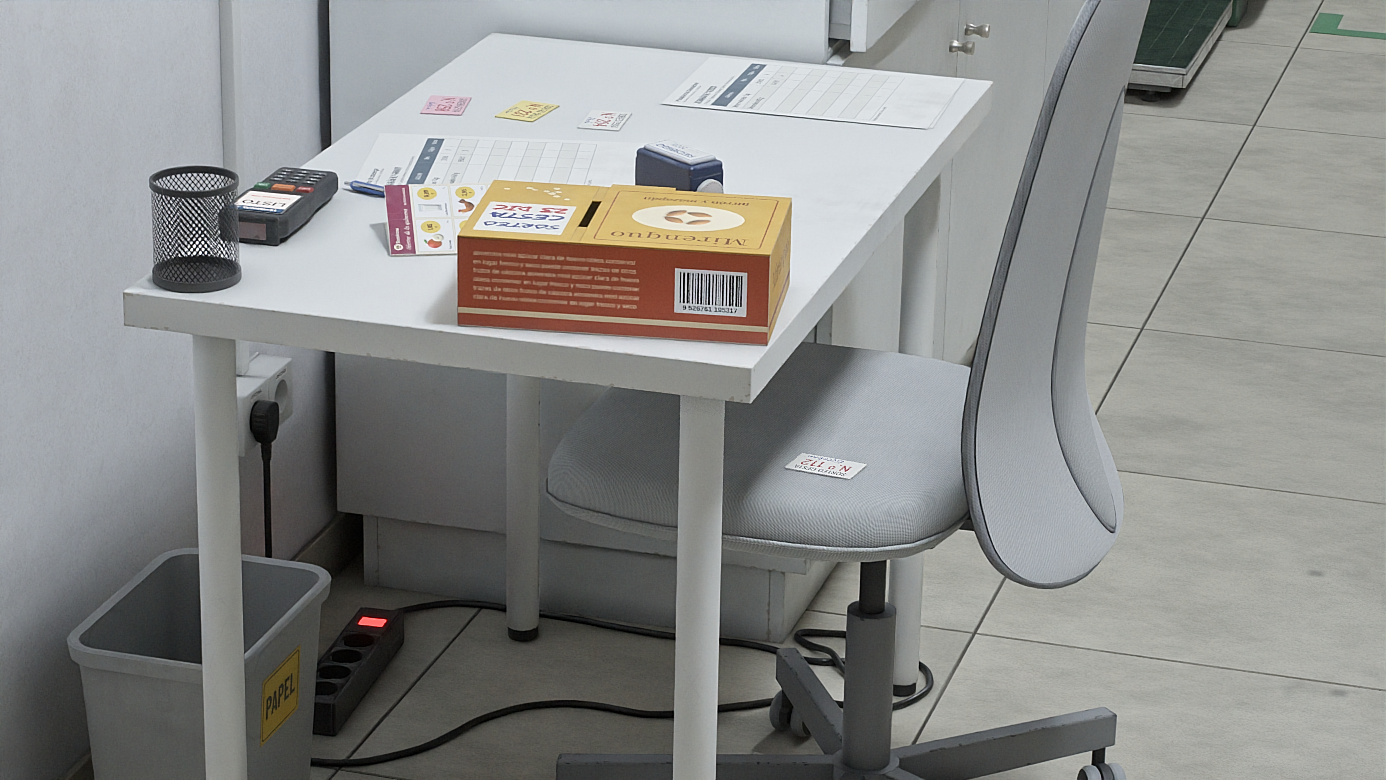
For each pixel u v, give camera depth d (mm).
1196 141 6396
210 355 3264
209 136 3938
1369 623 4392
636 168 3325
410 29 4160
